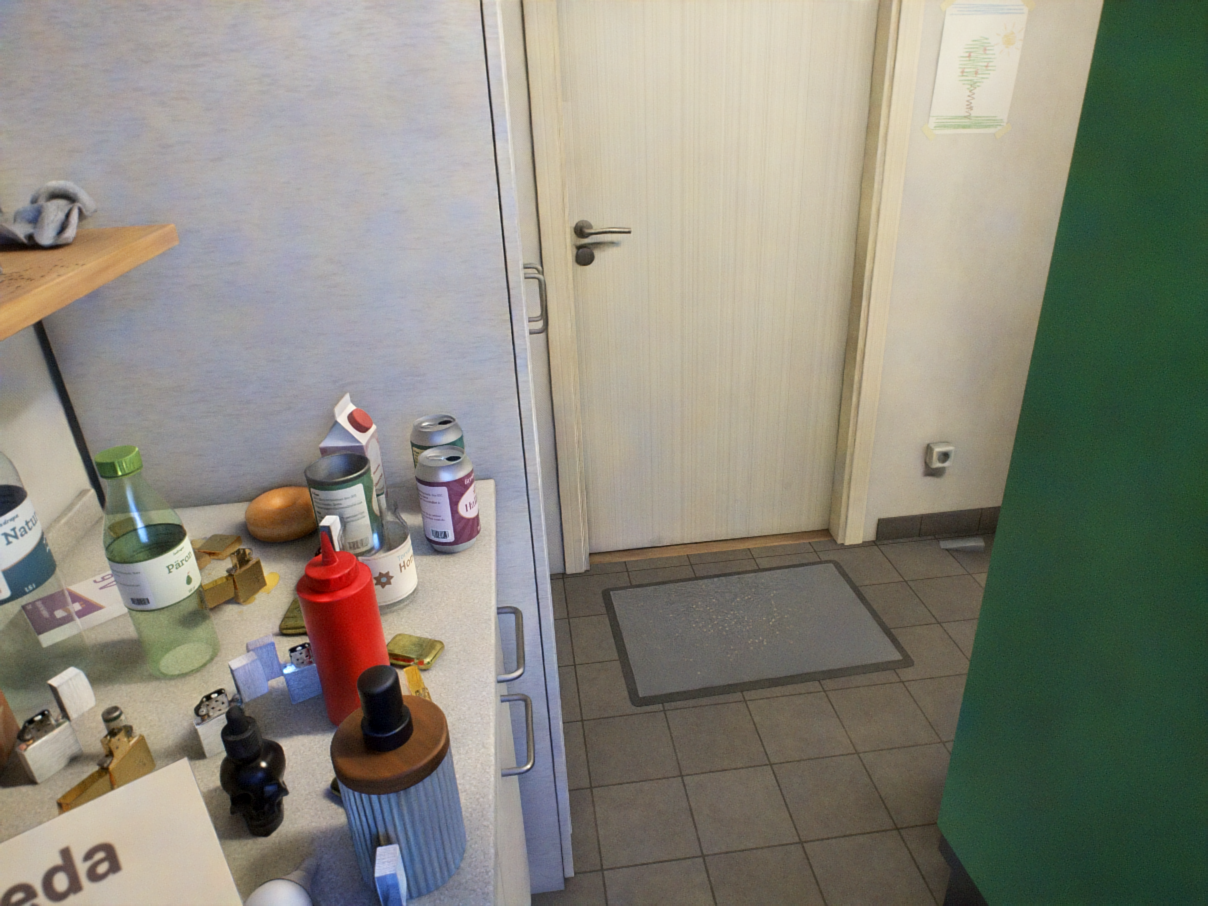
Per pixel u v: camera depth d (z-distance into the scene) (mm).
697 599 2318
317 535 991
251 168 921
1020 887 618
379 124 918
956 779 693
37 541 709
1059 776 557
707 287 2225
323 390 1045
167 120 890
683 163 2075
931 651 2085
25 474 931
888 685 1980
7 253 767
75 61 856
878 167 2061
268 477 1088
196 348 1002
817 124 2073
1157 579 454
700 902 1490
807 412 2433
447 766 536
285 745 681
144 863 382
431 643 774
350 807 523
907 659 2056
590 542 2539
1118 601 485
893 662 2047
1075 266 489
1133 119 435
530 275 1326
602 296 2200
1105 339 472
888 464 2454
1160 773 468
